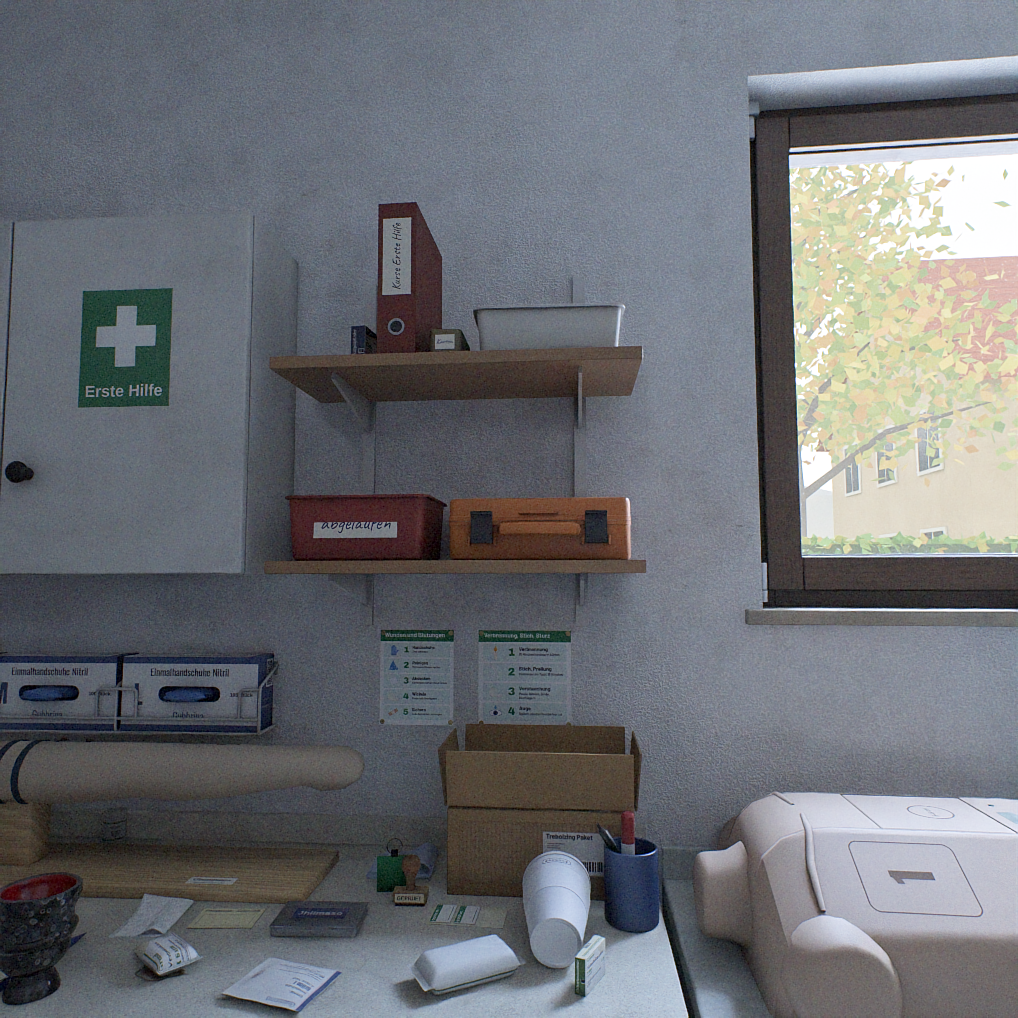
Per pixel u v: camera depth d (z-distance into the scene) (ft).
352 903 3.331
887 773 4.003
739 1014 2.800
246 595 4.423
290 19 4.710
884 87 4.513
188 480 3.798
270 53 4.704
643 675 4.166
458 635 4.283
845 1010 2.518
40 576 4.555
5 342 3.960
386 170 4.565
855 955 2.538
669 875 4.014
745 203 4.337
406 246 3.729
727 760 4.085
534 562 3.491
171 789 3.664
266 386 4.062
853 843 2.949
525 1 4.571
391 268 3.728
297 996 2.631
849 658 4.070
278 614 4.394
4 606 4.560
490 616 4.275
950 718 3.997
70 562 3.820
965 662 4.013
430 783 4.227
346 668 4.329
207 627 4.429
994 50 4.275
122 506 3.820
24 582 4.562
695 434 4.252
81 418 3.882
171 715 4.163
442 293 4.466
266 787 3.673
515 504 3.603
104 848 3.987
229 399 3.814
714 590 4.168
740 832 3.393
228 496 3.771
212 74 4.730
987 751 3.966
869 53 4.342
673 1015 2.568
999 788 3.946
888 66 4.329
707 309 4.306
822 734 4.050
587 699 4.184
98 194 4.735
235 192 4.648
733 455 4.221
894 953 2.597
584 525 3.569
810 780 4.036
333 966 2.888
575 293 4.348
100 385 3.886
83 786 3.694
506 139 4.509
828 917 2.703
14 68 4.865
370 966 2.886
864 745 4.026
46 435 3.892
